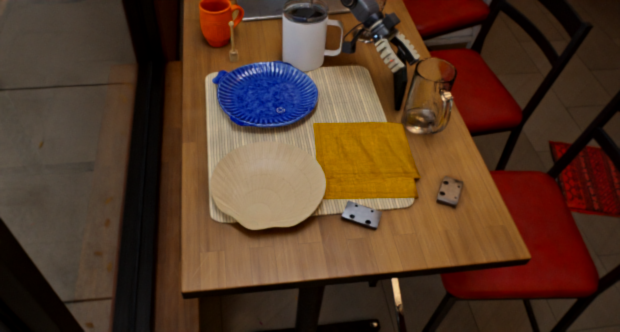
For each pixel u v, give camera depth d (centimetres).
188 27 131.9
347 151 103.9
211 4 123.3
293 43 115.7
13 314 71.9
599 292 121.1
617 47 315.1
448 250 90.3
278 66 118.5
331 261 87.9
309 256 88.4
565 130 263.2
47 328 76.7
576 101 278.9
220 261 87.0
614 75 296.2
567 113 272.1
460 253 90.0
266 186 96.8
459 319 191.9
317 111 112.1
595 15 338.8
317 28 112.9
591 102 278.9
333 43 129.8
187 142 105.0
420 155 105.3
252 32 131.5
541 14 336.5
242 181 97.0
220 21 119.7
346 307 193.5
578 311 128.7
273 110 110.2
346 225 93.0
